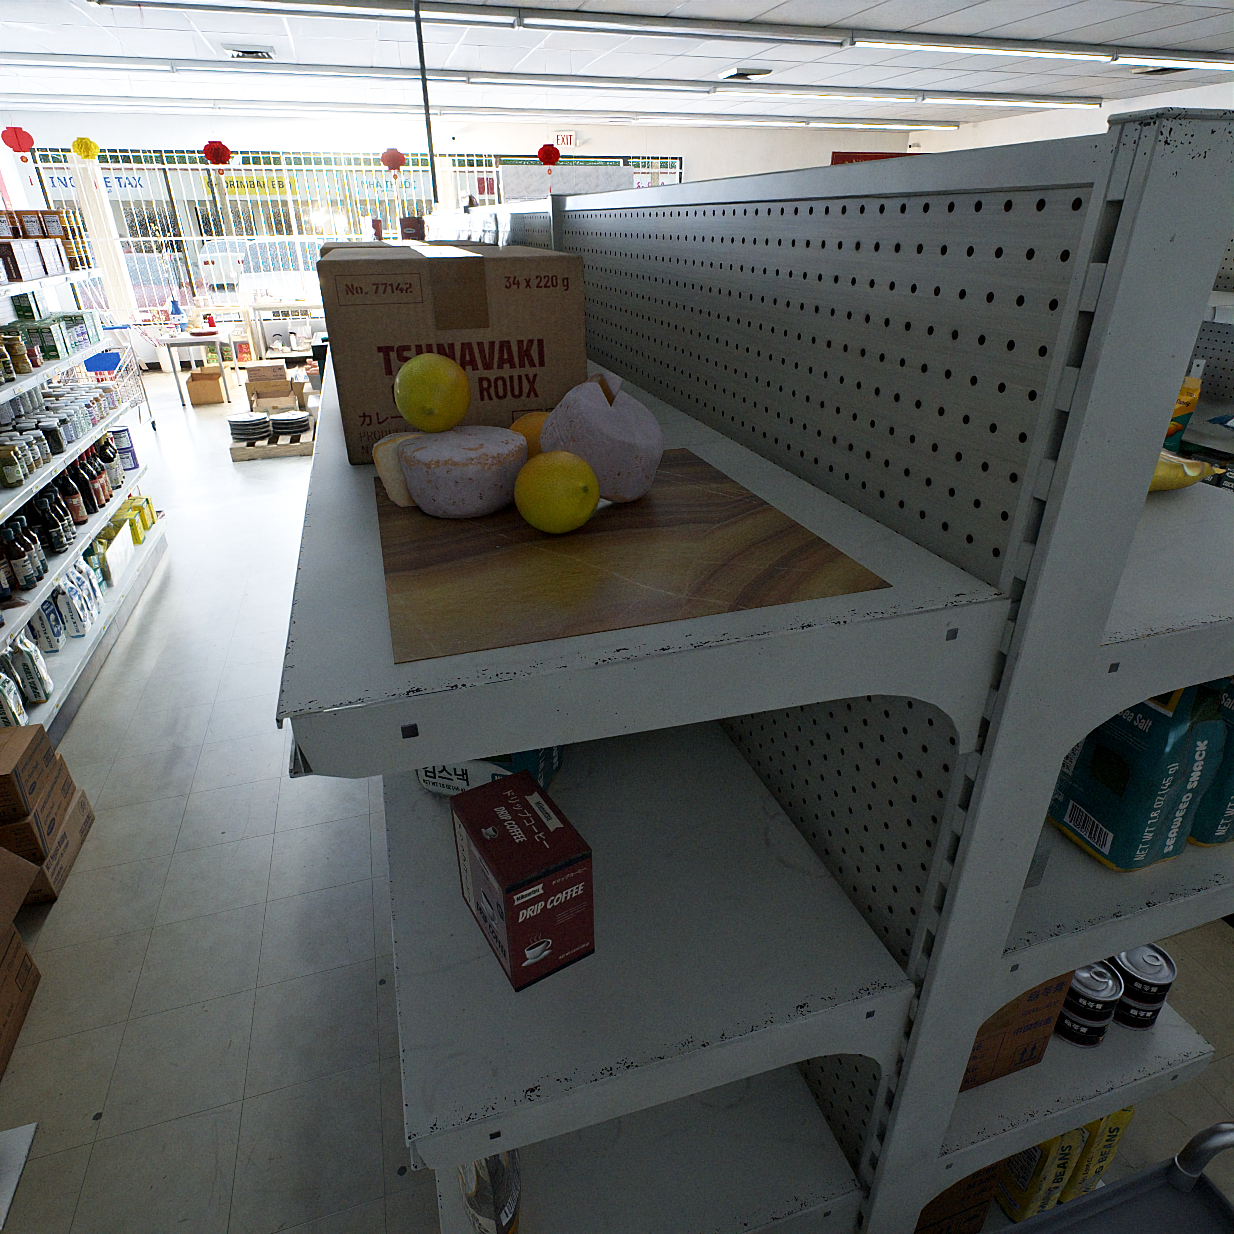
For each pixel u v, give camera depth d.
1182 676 0.563
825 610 0.460
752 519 0.597
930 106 9.528
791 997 0.627
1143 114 0.356
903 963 0.684
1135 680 0.549
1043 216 0.438
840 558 0.527
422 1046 0.592
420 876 0.746
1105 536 0.454
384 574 0.510
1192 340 0.410
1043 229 0.439
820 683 0.459
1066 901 0.712
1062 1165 0.991
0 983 1.887
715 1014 0.614
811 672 0.453
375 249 0.902
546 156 6.133
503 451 0.583
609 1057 0.583
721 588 0.486
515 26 5.001
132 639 3.772
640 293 1.077
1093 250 0.392
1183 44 6.183
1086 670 0.502
